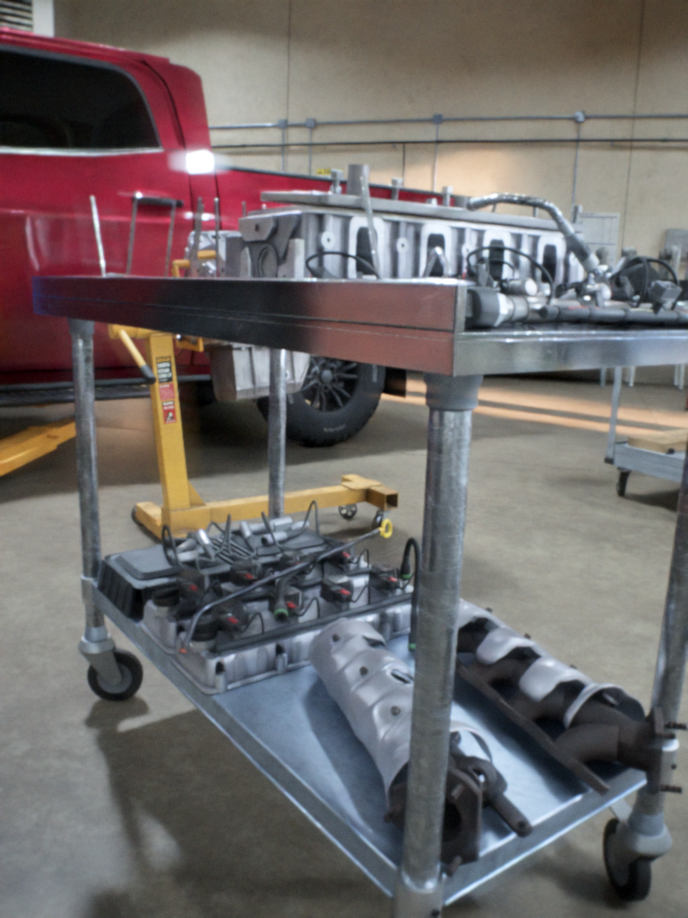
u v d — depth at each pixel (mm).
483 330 655
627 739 1011
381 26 8579
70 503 3280
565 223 945
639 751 1000
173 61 9362
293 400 4348
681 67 7804
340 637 1208
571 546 2911
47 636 2048
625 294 830
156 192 3667
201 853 1277
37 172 3354
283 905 1172
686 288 994
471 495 3600
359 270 952
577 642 2106
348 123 8903
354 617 1381
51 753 1536
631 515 3344
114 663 1707
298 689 1236
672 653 1057
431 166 8748
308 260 749
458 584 745
